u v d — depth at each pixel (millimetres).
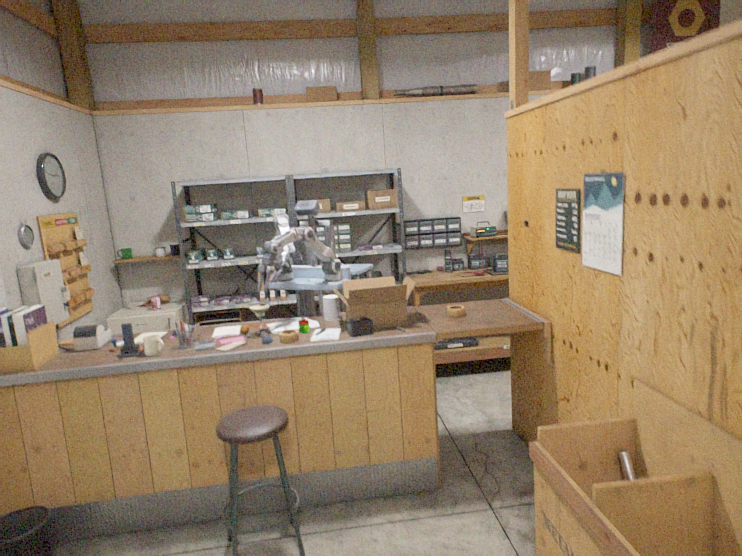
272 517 2796
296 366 2722
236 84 4575
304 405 2764
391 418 2836
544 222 2799
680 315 1818
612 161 2138
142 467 2715
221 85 4564
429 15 4679
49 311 3175
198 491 2771
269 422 2354
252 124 4469
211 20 4476
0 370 2554
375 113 4575
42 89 3874
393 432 2851
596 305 2350
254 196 4572
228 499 2799
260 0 4478
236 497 2324
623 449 2117
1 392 2567
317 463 2829
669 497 1702
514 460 3191
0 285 2887
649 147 1905
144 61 4455
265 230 4634
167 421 2689
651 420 1999
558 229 2626
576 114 2388
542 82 4705
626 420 2096
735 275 1571
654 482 1686
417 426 2862
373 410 2815
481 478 3024
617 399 2251
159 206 4493
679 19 4753
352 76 4676
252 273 4684
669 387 1909
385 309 2895
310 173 4596
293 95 4620
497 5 4718
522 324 2794
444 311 3173
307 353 2671
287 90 4635
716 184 1614
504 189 4831
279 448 2375
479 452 3305
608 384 2310
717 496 1703
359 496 2888
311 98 4489
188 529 2751
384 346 2761
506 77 4847
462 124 4683
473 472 3089
